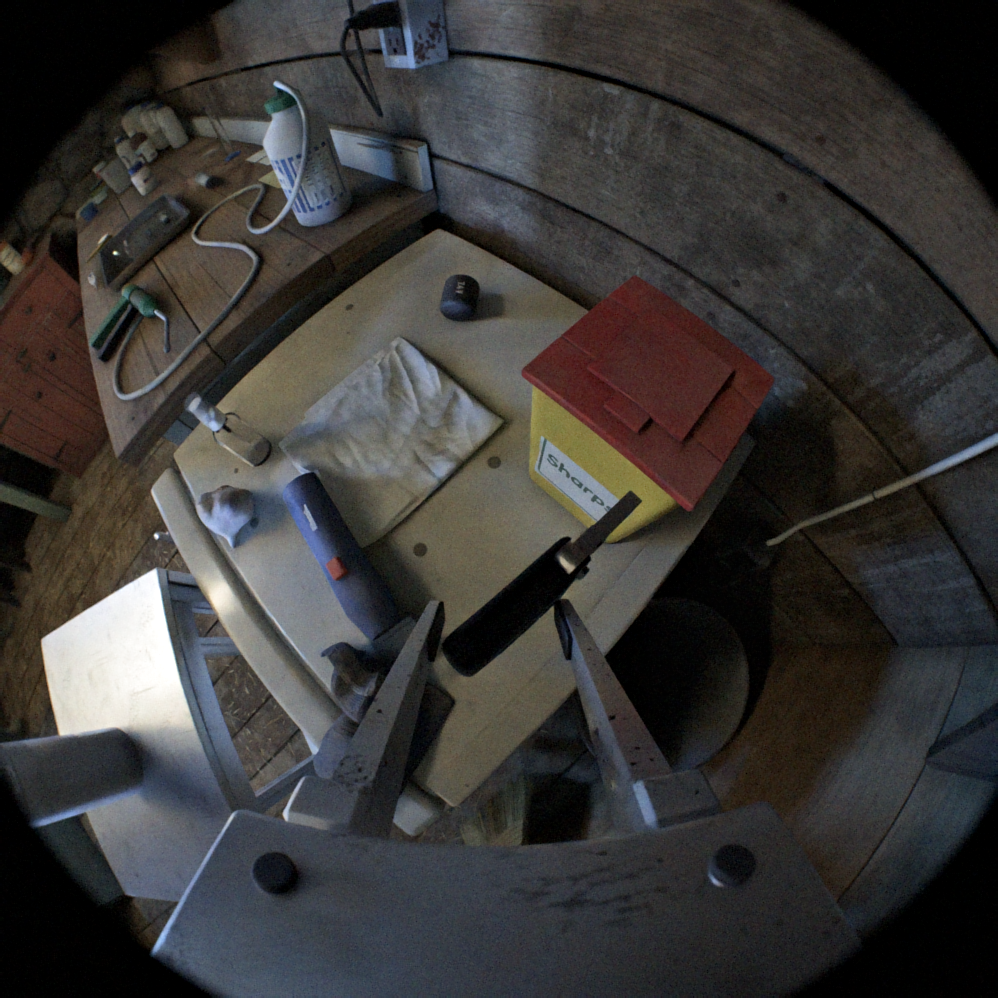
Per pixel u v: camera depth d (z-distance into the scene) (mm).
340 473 379
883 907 137
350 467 383
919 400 218
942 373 183
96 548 1215
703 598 947
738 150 195
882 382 243
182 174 617
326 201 412
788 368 324
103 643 308
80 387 1095
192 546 368
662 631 983
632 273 388
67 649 301
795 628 662
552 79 232
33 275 613
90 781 187
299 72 358
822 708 501
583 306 493
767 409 387
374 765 64
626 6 131
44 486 1319
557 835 871
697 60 147
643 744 70
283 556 361
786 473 430
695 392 203
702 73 155
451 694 324
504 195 411
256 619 347
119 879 201
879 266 178
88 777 188
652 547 360
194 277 435
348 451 388
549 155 319
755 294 295
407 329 439
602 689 92
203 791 267
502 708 320
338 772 61
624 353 210
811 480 400
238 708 1054
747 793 500
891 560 352
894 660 412
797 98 125
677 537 363
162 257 469
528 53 214
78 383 1075
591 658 108
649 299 229
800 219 204
